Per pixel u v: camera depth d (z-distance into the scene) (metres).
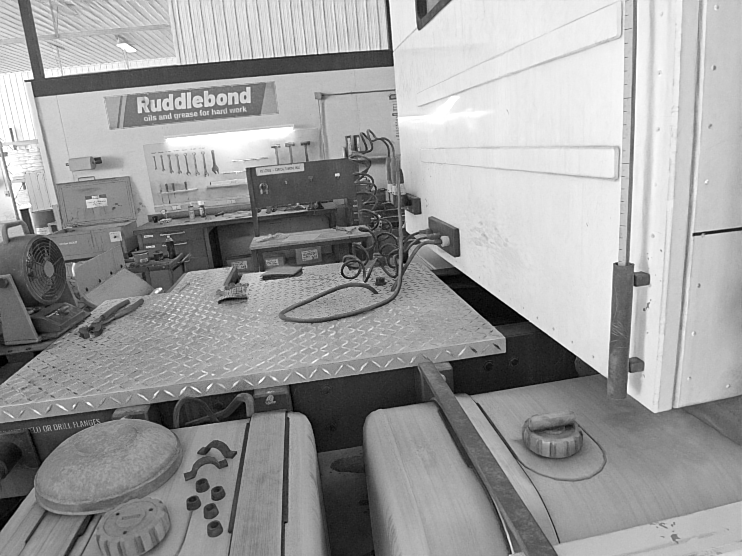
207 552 0.783
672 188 0.754
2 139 18.626
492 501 0.850
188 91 6.064
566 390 1.192
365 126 6.487
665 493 0.850
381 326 1.550
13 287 1.608
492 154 1.420
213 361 1.396
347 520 2.188
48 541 0.815
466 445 0.976
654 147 0.776
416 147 2.338
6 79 18.139
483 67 1.401
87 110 5.947
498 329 1.514
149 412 1.266
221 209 6.433
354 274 2.197
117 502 0.893
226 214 6.319
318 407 1.415
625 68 0.740
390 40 6.313
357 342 1.441
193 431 1.148
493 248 1.526
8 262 1.619
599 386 1.195
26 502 0.935
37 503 0.928
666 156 0.752
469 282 2.305
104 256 2.565
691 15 0.690
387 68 6.347
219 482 0.956
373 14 10.468
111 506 0.889
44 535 0.830
